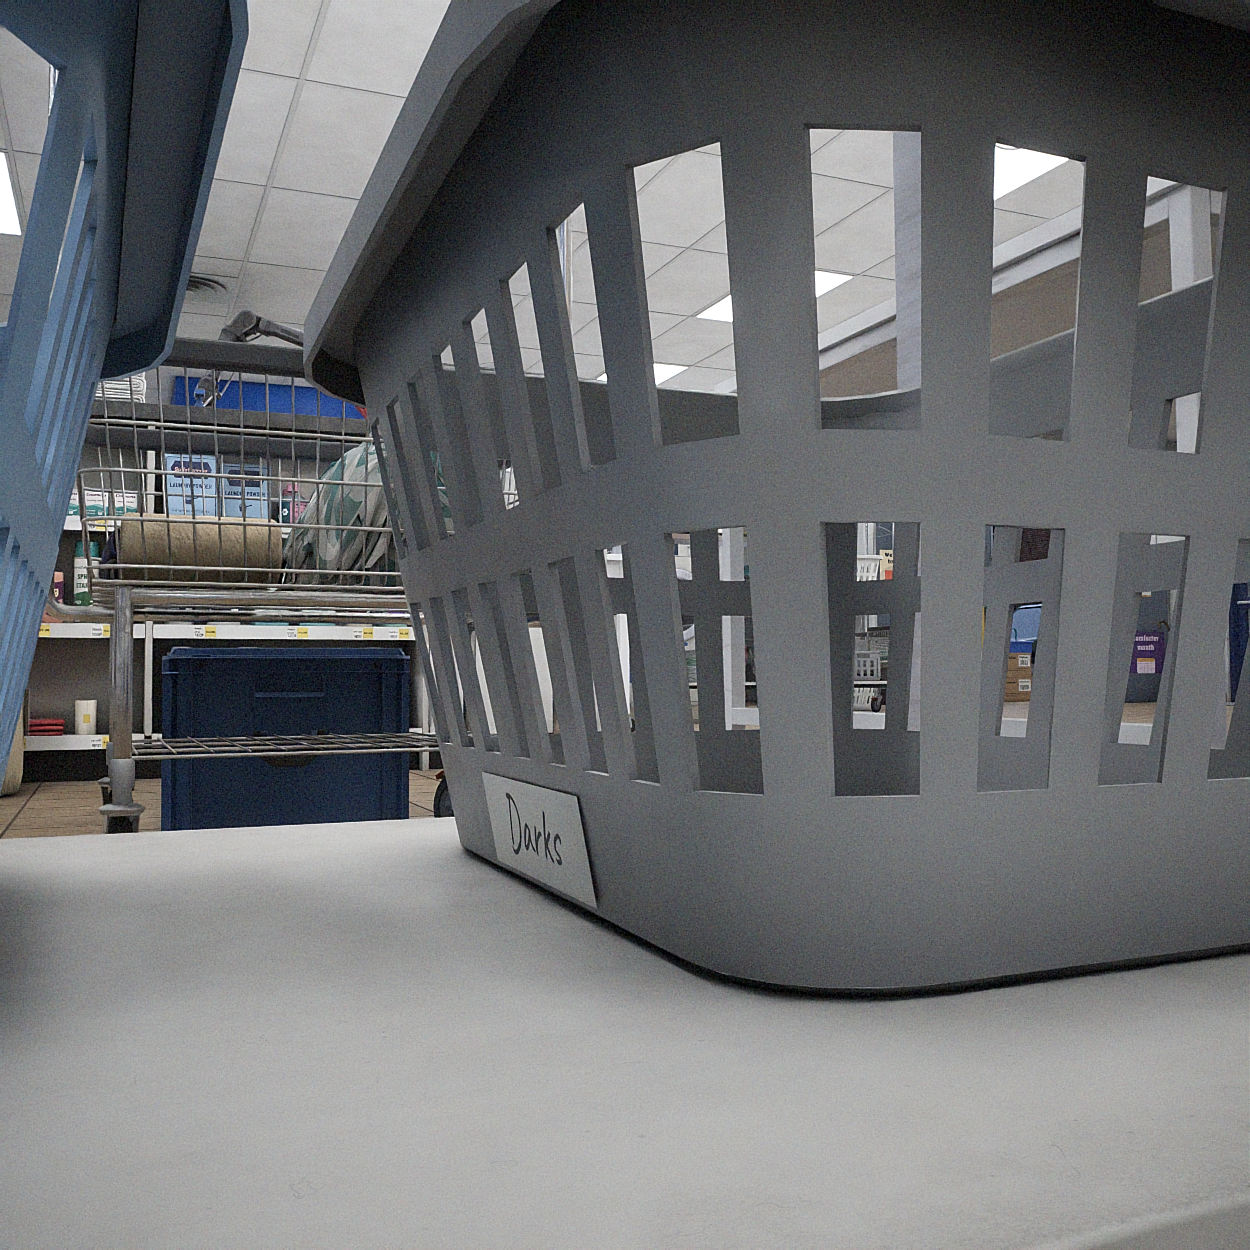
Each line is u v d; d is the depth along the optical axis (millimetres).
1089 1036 254
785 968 284
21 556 307
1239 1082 223
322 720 1992
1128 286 273
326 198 6406
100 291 367
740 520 268
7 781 2868
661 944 325
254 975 312
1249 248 285
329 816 1989
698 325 8790
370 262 451
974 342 260
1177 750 301
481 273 357
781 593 268
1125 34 262
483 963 325
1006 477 268
